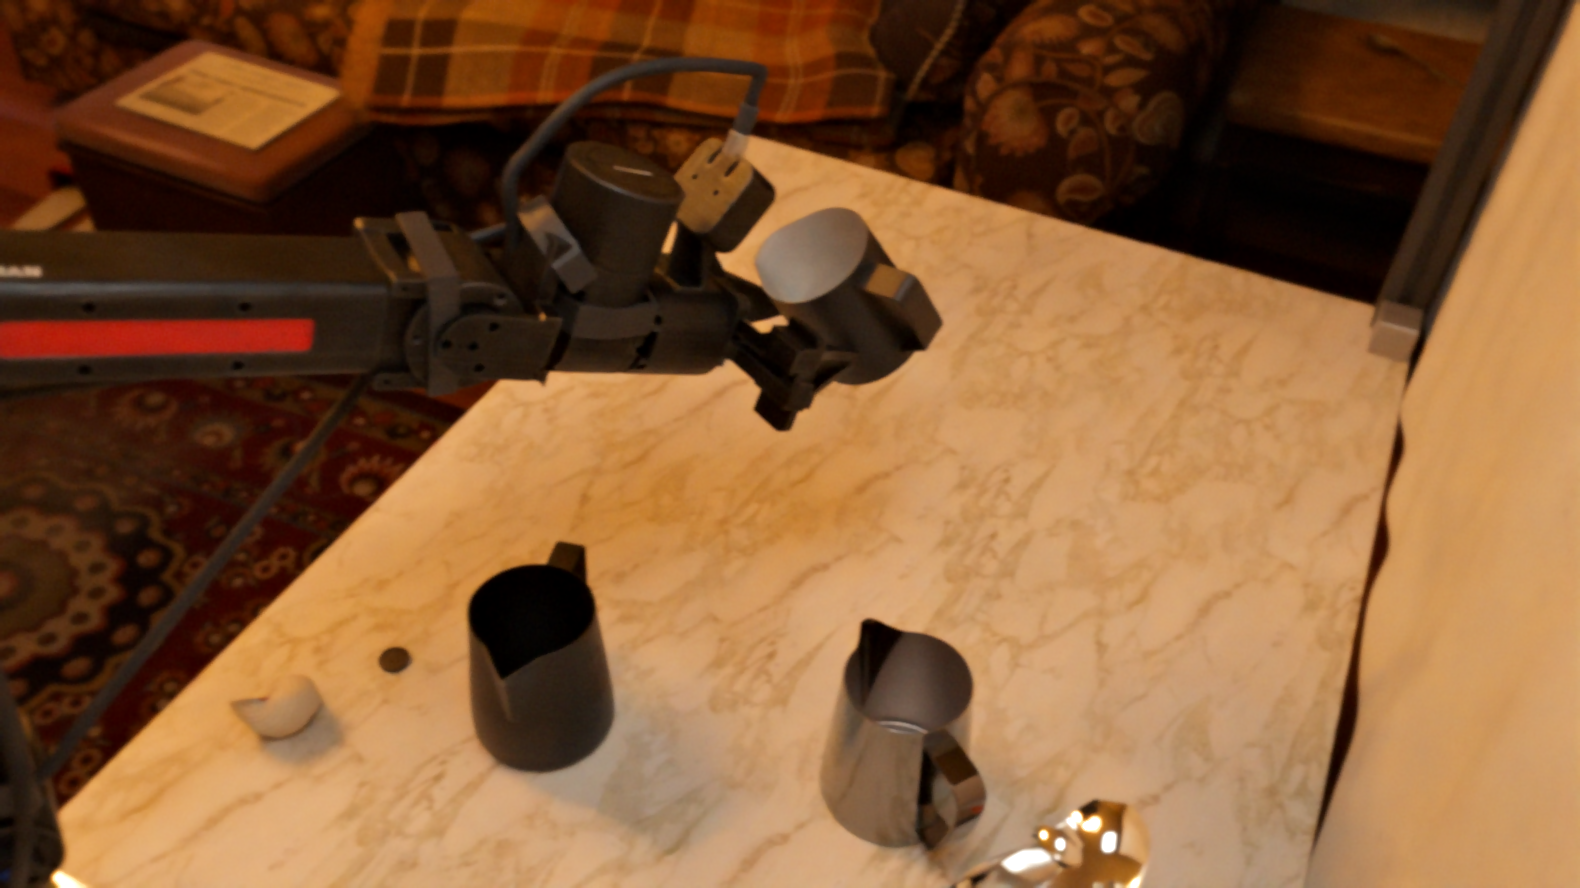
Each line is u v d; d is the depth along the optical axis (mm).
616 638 965
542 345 657
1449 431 917
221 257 583
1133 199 1892
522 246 667
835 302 780
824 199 1414
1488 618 633
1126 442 1146
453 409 2223
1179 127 1861
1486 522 686
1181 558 1047
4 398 617
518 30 2210
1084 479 1109
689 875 829
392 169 2353
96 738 1722
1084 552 1047
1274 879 843
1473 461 823
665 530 1047
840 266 858
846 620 986
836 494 1084
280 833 839
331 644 950
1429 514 898
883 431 1144
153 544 1974
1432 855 564
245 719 869
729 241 711
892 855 845
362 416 2201
